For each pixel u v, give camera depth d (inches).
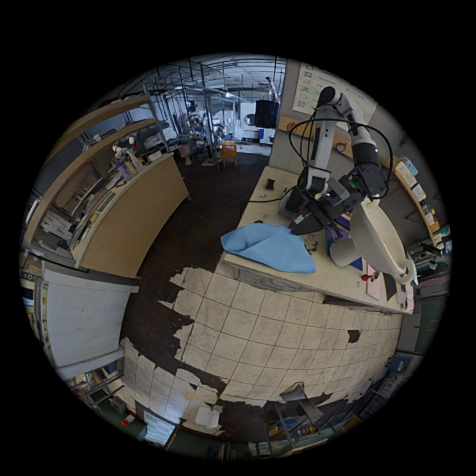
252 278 27.36
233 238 10.40
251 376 29.90
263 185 17.48
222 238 11.51
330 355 29.83
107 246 24.29
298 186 10.85
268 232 9.39
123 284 34.04
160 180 36.07
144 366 28.27
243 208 60.54
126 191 24.10
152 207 39.39
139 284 45.14
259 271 12.02
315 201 7.01
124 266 33.89
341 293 10.44
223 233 54.47
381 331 26.56
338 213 5.82
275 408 19.08
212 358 33.72
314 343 33.96
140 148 61.72
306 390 22.57
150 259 50.10
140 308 40.68
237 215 58.58
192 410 18.12
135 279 46.05
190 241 53.23
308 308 40.53
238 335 37.80
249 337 37.42
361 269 11.31
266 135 93.92
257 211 14.96
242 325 39.34
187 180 75.55
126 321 37.35
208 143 67.41
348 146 7.19
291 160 17.13
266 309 41.47
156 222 45.44
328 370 26.01
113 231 25.29
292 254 9.03
